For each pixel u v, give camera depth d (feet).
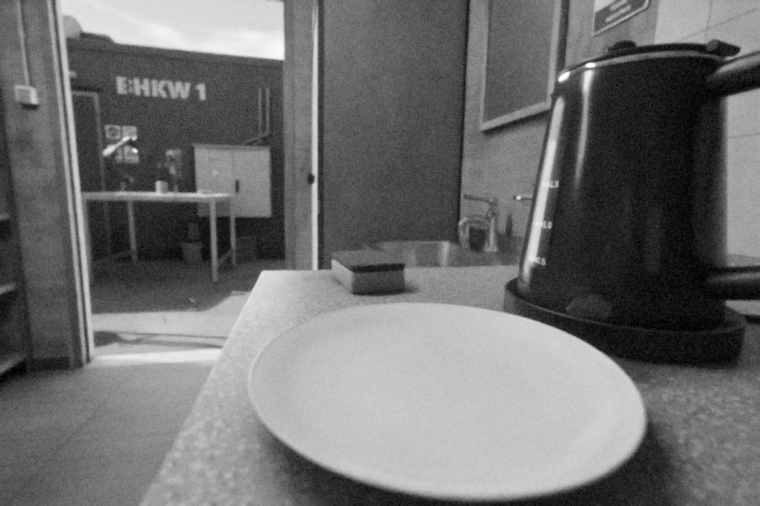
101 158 15.352
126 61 15.087
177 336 8.185
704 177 0.846
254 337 0.921
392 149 4.177
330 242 4.171
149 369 6.695
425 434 0.537
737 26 1.559
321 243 4.157
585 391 0.633
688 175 0.840
